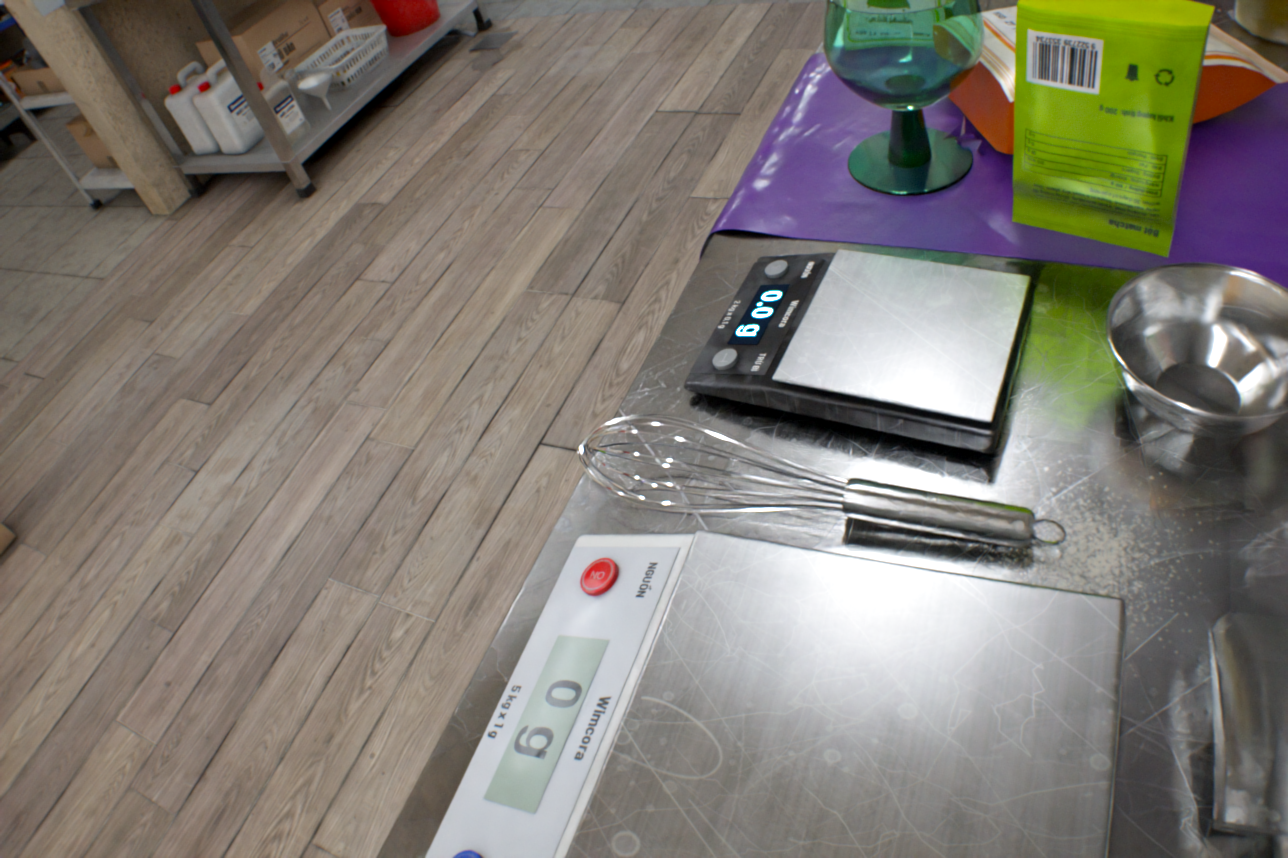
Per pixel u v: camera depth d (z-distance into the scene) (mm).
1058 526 409
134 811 1281
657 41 2825
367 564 1545
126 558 1698
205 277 2443
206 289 2391
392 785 1234
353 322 2083
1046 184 525
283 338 2111
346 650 1423
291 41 2826
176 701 1419
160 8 2634
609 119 2503
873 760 308
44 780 1355
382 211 2437
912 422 459
